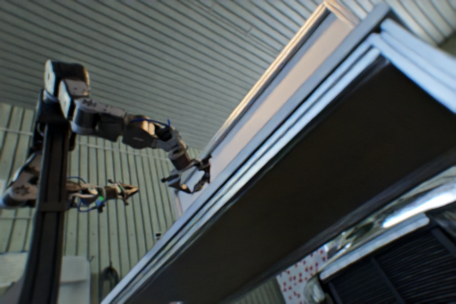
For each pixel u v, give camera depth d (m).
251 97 1.660
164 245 0.811
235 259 1.091
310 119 0.512
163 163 4.870
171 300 1.239
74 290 2.817
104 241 3.400
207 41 4.041
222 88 4.751
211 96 4.809
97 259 3.223
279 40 4.388
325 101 0.494
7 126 3.697
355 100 0.571
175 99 4.632
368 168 0.829
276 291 4.475
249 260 1.152
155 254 0.838
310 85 0.513
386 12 0.434
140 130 0.752
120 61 3.885
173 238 0.790
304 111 0.527
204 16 3.784
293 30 4.334
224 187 0.661
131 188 1.191
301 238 1.138
